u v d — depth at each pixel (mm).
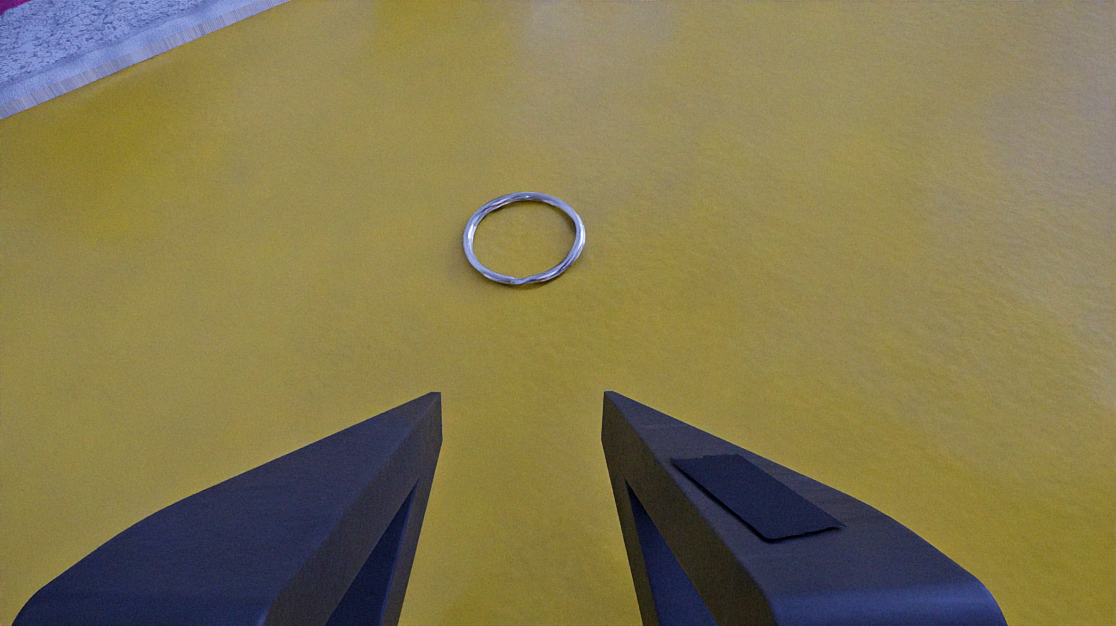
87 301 207
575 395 184
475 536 166
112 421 186
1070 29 248
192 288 208
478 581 161
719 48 252
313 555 81
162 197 227
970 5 257
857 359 185
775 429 176
